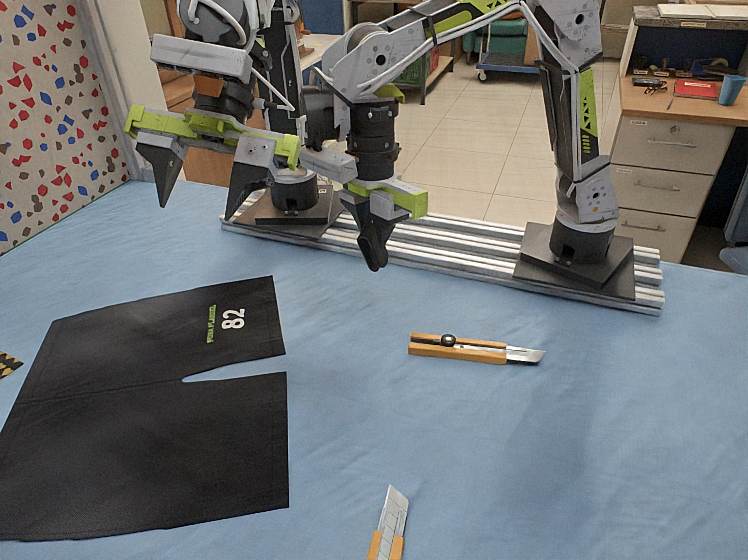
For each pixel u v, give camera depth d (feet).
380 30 1.850
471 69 17.250
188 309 2.748
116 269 3.080
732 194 8.481
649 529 1.754
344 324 2.637
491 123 13.094
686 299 2.740
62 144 3.463
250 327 2.618
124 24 4.666
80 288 2.934
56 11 3.241
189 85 6.467
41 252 3.250
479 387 2.279
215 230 3.424
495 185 10.273
